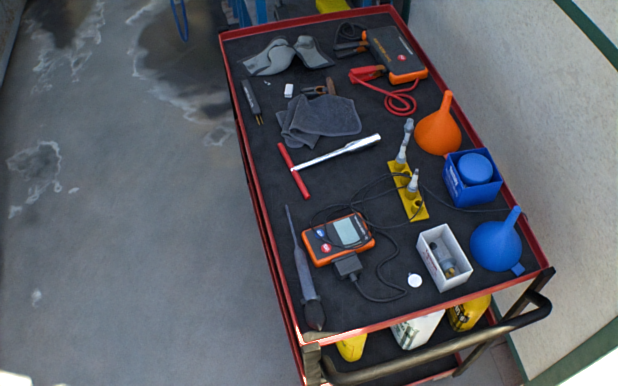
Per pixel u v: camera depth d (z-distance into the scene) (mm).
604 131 888
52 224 1960
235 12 2667
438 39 1536
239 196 2026
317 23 1319
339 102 1119
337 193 1002
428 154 1056
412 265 911
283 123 1093
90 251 1888
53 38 2722
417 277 894
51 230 1944
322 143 1075
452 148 1047
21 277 1816
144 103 2344
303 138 1067
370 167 1038
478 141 1054
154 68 2491
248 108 1138
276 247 938
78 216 1982
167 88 2398
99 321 1721
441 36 1509
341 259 898
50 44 2688
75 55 2602
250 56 1241
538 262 907
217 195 2031
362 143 1044
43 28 2800
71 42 2680
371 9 1333
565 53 944
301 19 1302
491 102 1323
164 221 1964
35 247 1897
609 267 958
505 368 1605
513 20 1099
